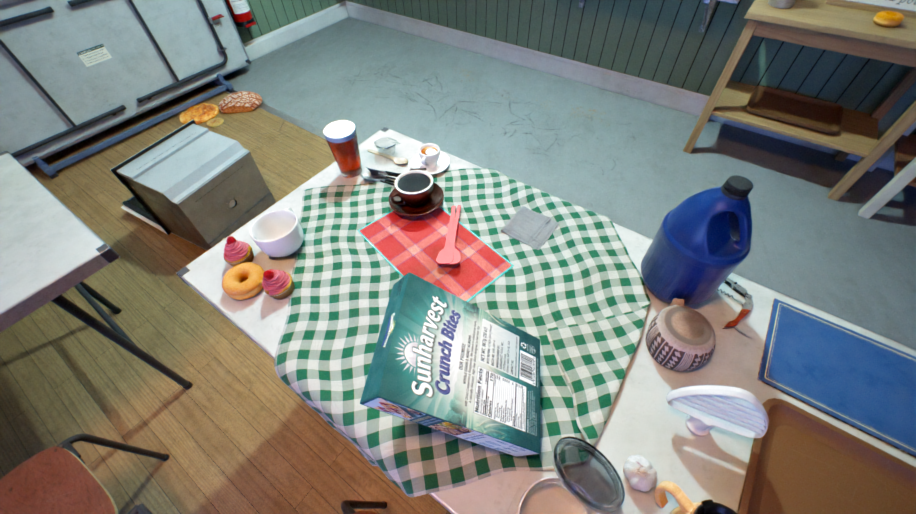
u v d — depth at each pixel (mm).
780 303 848
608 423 705
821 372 749
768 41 2197
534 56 3061
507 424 606
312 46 3528
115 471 1341
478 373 617
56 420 1457
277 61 3350
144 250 1992
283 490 1291
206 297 906
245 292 873
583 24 2714
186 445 1389
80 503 898
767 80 2312
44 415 1470
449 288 899
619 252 955
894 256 1841
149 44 2602
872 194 2113
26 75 2211
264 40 3386
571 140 2503
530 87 2950
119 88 2574
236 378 1543
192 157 1814
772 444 672
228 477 1320
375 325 845
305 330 842
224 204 1887
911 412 698
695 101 2595
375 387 518
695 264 732
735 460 661
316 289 910
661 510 619
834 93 2174
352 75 3150
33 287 937
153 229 2087
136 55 2571
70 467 946
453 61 3262
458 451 681
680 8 2337
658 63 2595
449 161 1184
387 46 3486
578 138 2515
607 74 2821
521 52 3104
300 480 1309
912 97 2007
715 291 878
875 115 2082
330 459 1347
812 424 680
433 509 1246
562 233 1002
